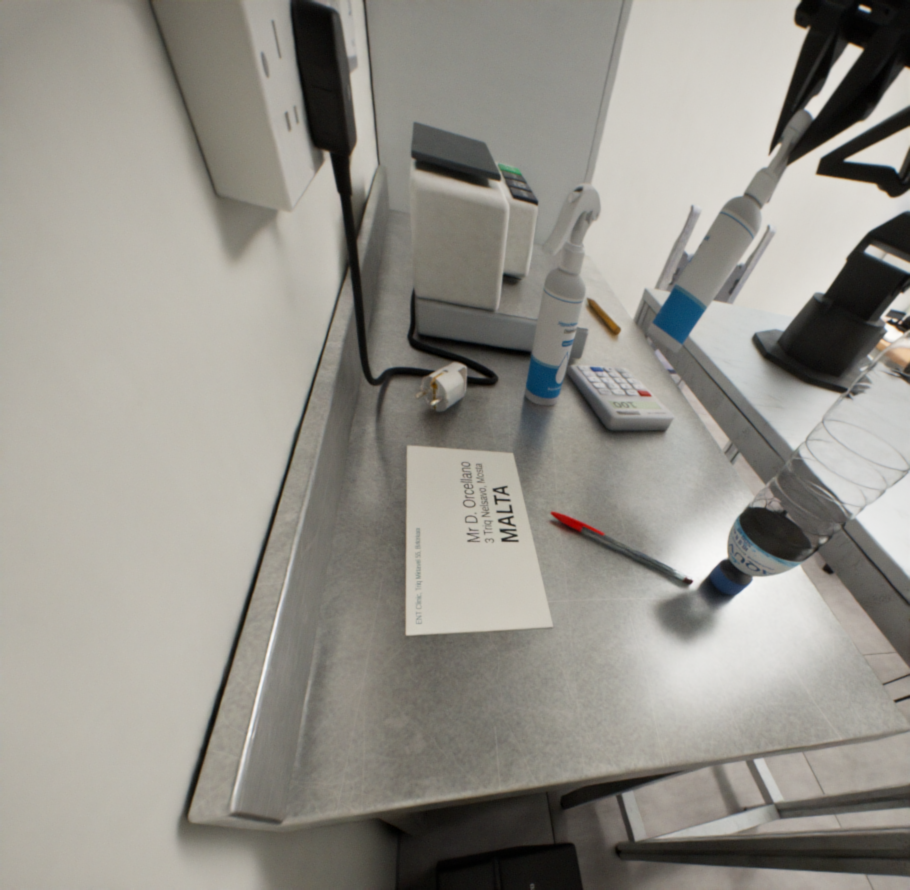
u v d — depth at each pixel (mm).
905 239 530
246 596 199
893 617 378
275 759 183
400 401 418
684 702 280
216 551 172
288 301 267
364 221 545
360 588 277
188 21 141
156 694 133
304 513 232
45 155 98
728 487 458
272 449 235
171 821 140
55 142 101
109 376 117
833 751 1319
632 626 309
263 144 167
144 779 127
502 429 429
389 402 413
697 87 1904
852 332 579
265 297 229
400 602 278
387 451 367
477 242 433
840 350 598
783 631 342
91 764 108
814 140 330
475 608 286
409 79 697
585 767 239
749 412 519
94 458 111
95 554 111
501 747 235
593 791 817
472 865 556
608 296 771
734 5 1723
